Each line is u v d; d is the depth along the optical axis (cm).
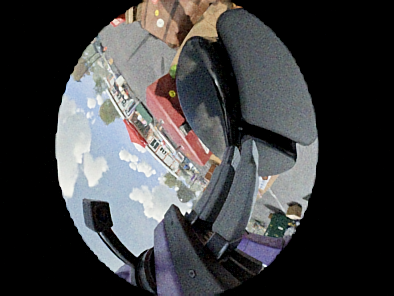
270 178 15.5
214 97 8.1
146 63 101.7
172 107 21.3
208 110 10.7
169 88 19.4
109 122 1471.8
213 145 17.4
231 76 7.1
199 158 30.8
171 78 18.8
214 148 18.0
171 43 17.2
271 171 5.7
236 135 13.3
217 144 15.7
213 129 13.2
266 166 6.5
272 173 5.5
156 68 106.1
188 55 5.0
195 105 12.0
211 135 15.1
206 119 12.7
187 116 16.8
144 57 84.1
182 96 12.4
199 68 5.9
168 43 17.3
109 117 1347.6
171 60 74.7
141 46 53.0
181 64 6.7
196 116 14.3
